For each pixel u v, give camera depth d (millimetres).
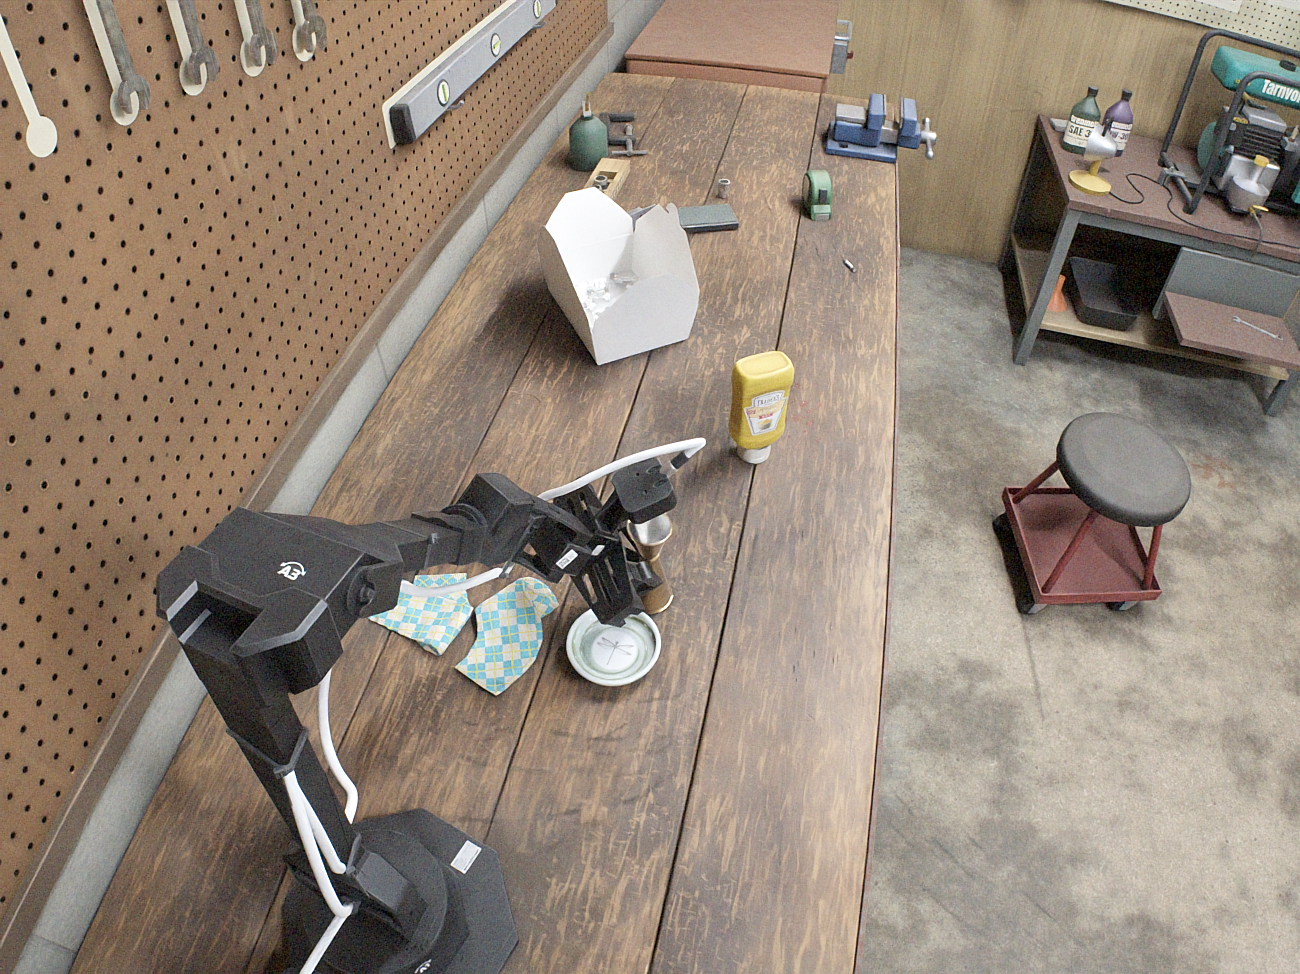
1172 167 2176
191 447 730
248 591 379
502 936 659
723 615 897
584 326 1133
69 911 620
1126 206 2108
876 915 1487
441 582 916
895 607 1968
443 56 1071
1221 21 2091
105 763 638
